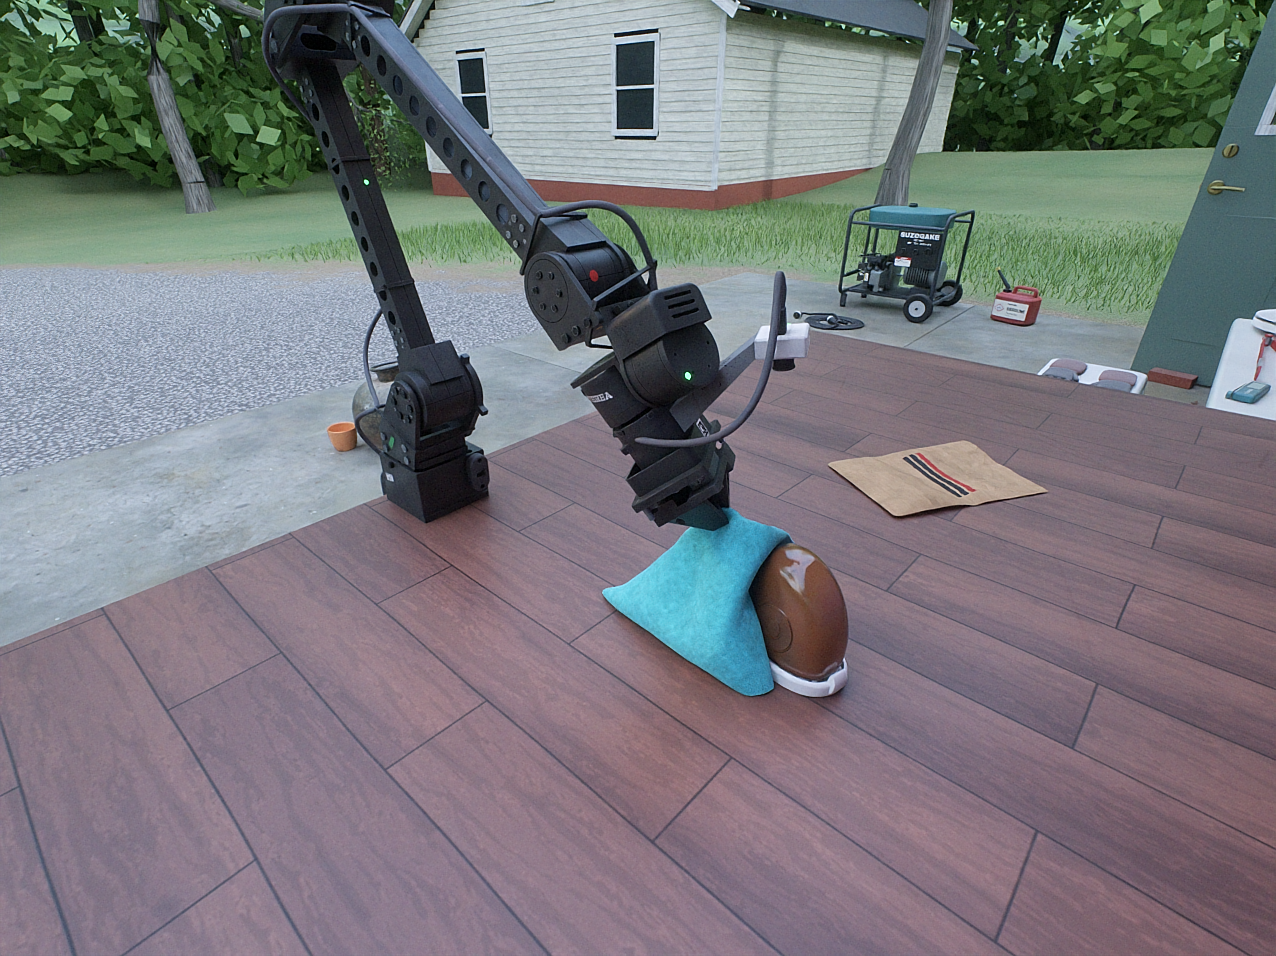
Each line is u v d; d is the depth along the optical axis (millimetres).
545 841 444
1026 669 582
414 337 731
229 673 582
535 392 3561
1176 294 3534
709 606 551
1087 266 6325
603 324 491
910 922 399
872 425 1052
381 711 543
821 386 1209
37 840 449
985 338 4402
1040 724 529
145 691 564
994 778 485
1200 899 412
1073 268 6382
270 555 741
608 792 476
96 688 568
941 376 1253
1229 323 3405
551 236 512
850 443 993
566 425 1058
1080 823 455
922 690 560
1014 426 1045
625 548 749
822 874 424
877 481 863
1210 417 1071
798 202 12004
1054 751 506
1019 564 719
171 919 404
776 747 509
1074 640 614
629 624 635
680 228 9254
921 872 425
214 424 3194
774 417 1083
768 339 458
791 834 447
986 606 657
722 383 498
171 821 459
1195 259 3436
